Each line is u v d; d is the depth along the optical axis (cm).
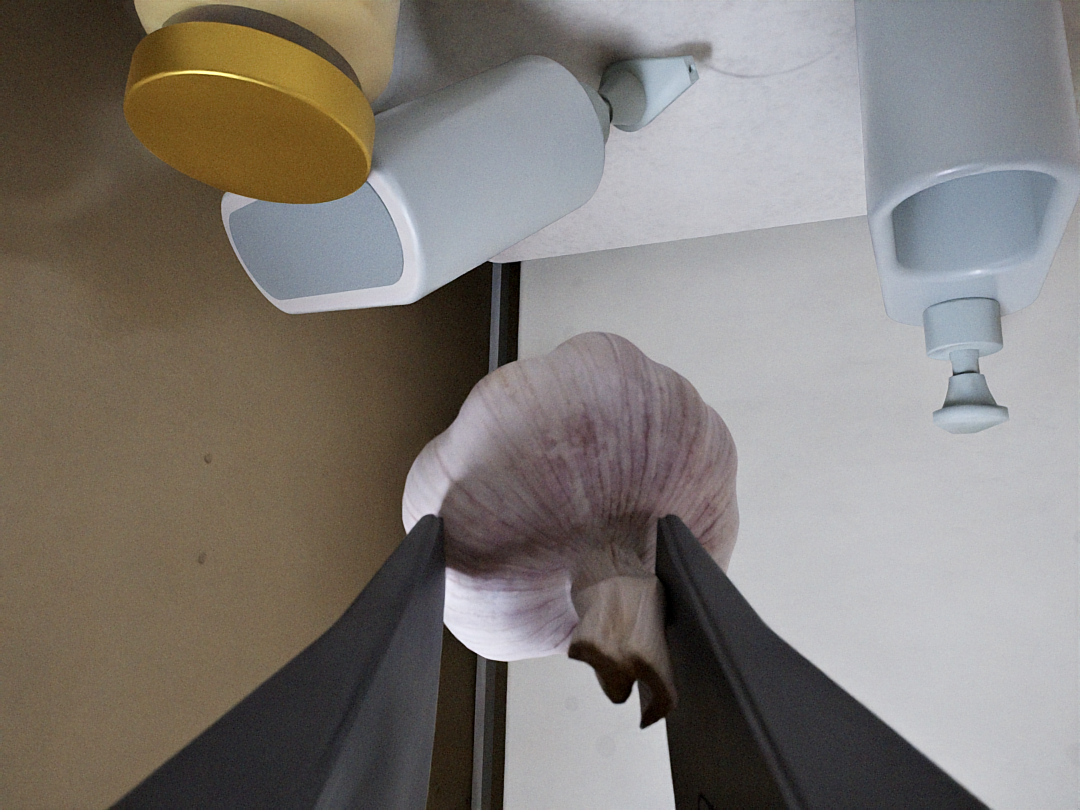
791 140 37.8
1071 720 40.3
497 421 10.2
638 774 48.3
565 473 9.9
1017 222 28.7
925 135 22.8
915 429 46.1
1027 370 44.4
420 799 8.6
